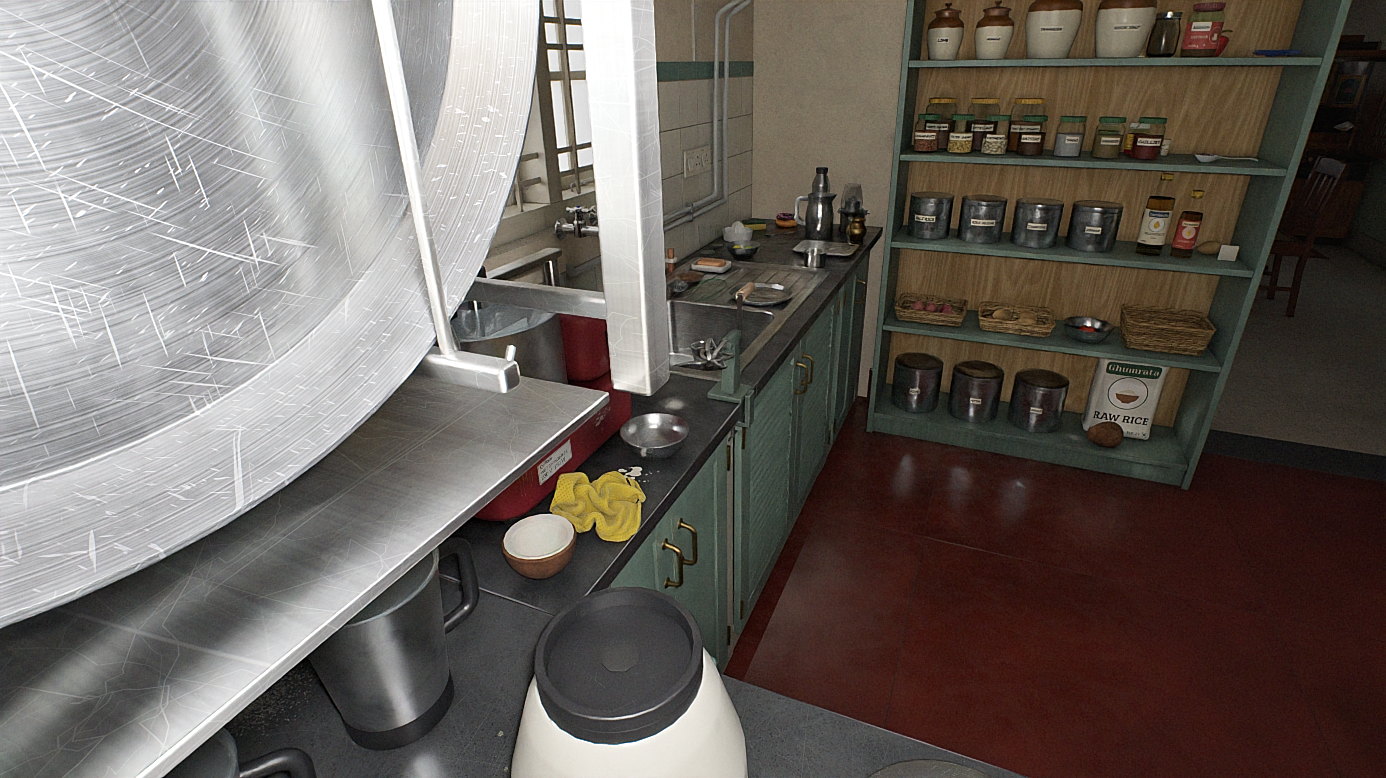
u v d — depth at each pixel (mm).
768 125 2859
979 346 2849
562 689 511
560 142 1908
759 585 1876
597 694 506
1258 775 1451
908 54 2245
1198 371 2462
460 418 212
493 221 201
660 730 491
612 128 189
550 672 526
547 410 216
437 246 195
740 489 1571
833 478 2562
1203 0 2112
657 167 201
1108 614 1898
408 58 190
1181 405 2592
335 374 169
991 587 2010
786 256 2427
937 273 2799
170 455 140
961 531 2255
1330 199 3732
